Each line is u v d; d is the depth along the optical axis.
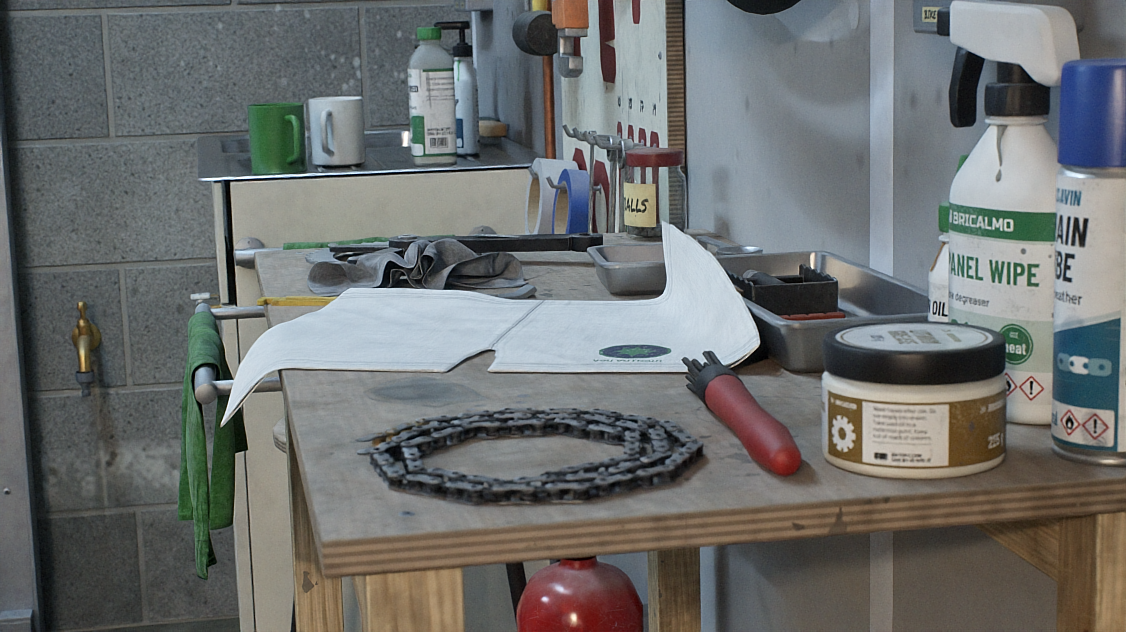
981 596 1.250
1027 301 1.005
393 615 0.862
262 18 3.334
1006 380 0.942
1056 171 0.998
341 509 0.890
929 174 1.296
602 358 1.222
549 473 0.915
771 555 1.729
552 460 0.972
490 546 0.855
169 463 3.436
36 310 3.345
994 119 1.018
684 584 1.890
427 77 2.627
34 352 3.356
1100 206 0.909
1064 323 0.934
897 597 1.408
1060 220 0.931
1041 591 1.157
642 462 0.935
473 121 2.819
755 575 1.786
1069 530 0.955
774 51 1.629
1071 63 0.917
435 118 2.639
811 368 1.167
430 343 1.291
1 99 3.233
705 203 1.885
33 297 3.340
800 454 0.918
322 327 1.365
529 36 2.342
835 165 1.489
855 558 1.498
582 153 2.379
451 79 2.637
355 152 2.705
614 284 1.479
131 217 3.349
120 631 3.450
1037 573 1.162
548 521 0.861
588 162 2.347
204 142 3.148
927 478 0.915
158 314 3.387
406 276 1.536
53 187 3.315
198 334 1.564
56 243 3.332
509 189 2.606
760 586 1.771
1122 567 0.929
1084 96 0.907
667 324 1.336
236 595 3.501
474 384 1.166
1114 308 0.915
